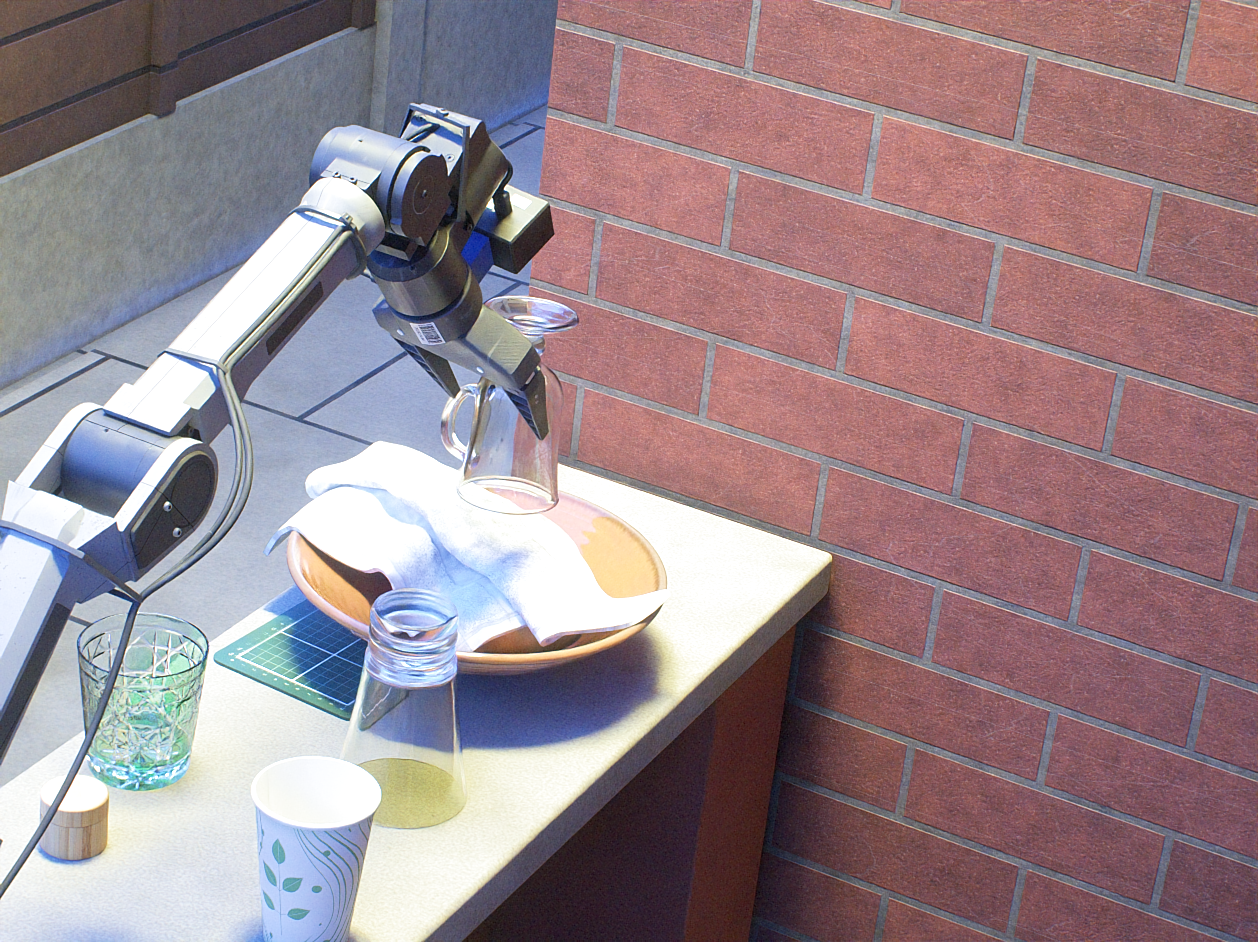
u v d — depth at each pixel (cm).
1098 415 230.2
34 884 191.8
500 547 218.9
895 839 252.8
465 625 212.9
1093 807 242.8
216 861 196.2
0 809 198.9
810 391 241.2
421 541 219.8
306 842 182.3
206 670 217.6
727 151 236.9
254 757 207.9
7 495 172.1
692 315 243.8
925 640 244.5
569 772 210.6
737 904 255.8
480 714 216.3
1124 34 218.3
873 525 242.9
